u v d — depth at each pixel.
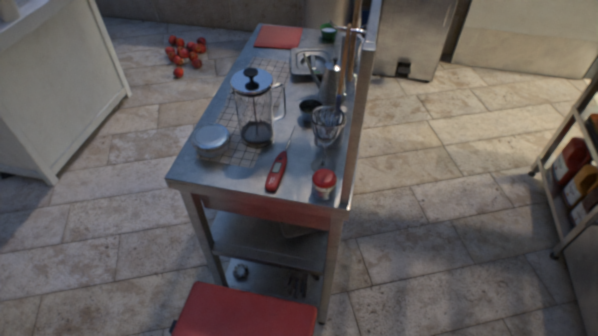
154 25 3.337
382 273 1.720
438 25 2.391
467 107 2.555
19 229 1.870
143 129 2.386
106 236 1.849
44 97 1.919
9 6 1.578
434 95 2.644
